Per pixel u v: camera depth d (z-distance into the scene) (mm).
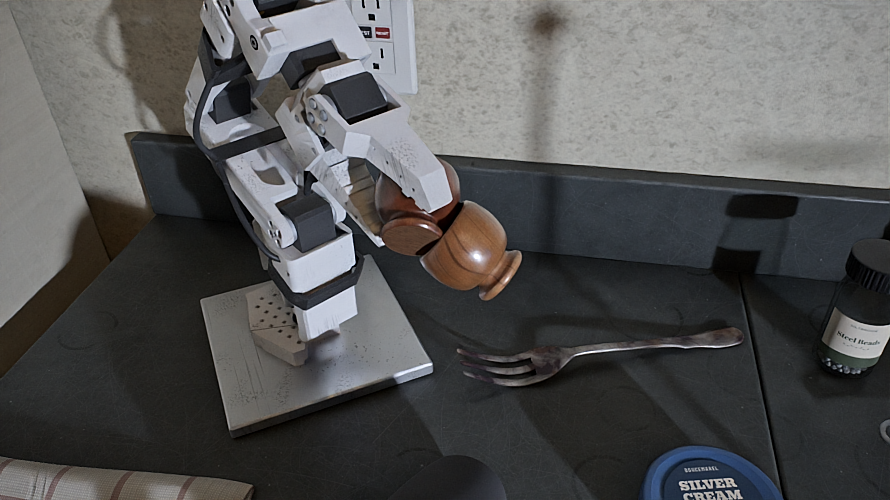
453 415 530
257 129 529
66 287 724
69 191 715
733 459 452
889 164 589
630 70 585
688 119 600
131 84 690
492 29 587
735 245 639
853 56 544
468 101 630
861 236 610
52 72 700
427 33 600
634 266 668
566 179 633
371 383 542
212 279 667
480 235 376
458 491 384
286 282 503
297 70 387
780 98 574
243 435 519
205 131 511
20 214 655
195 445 513
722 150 611
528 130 636
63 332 613
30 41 684
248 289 635
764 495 431
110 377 569
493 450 504
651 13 555
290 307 591
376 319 599
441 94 632
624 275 658
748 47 556
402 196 373
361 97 376
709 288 640
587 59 587
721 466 447
